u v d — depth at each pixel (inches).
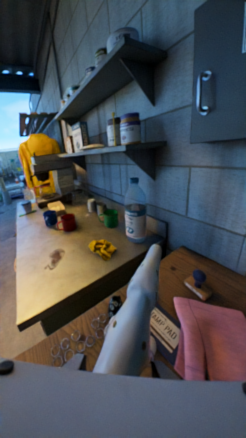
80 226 33.14
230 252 17.20
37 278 19.94
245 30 9.74
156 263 4.12
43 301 16.51
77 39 35.33
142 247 23.65
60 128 62.26
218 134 13.06
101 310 14.84
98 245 24.69
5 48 63.56
